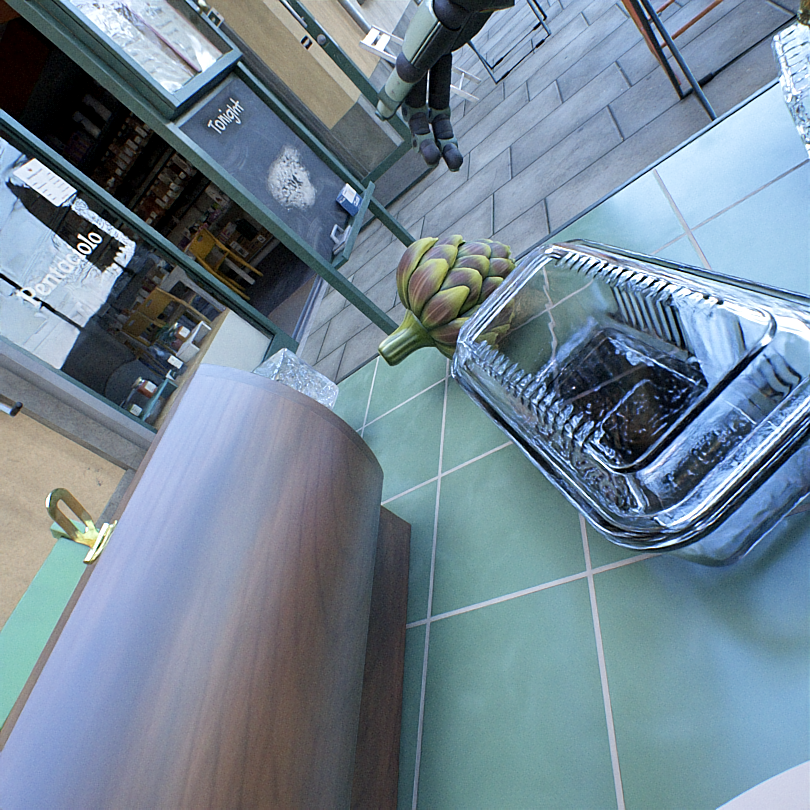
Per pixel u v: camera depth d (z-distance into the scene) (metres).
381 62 5.412
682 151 0.382
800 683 0.166
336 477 0.266
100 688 0.160
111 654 0.167
